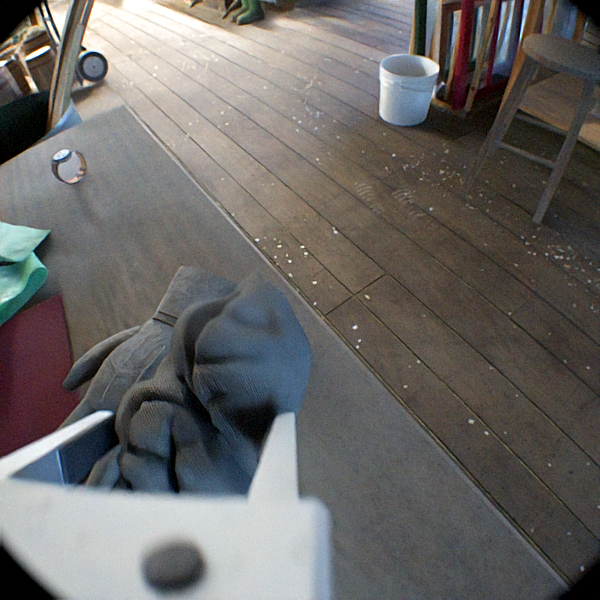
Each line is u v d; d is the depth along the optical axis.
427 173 1.597
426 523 0.235
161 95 2.245
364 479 0.255
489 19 1.421
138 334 0.306
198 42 2.791
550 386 1.014
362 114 1.918
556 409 0.974
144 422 0.105
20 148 1.193
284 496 0.074
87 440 0.110
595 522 0.789
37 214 0.456
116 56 2.822
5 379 0.313
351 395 0.292
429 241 1.366
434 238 1.373
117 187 0.472
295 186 1.599
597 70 0.931
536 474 0.882
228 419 0.114
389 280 1.274
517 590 0.203
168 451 0.105
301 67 2.324
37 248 0.417
